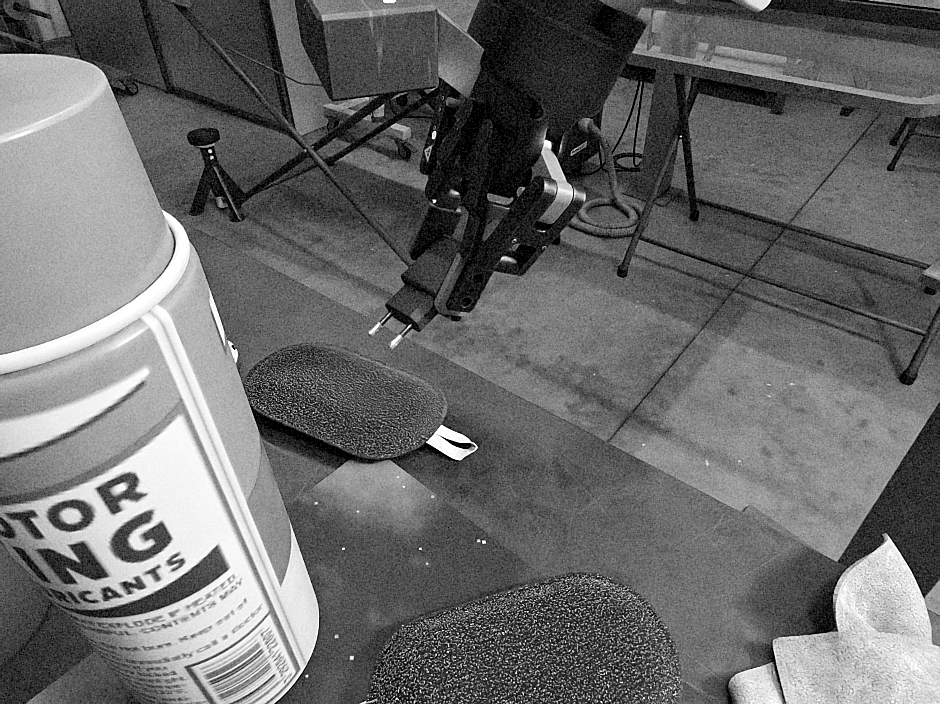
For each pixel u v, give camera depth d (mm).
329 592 315
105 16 3589
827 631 300
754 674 279
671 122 2341
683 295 2046
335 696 278
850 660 273
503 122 311
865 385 1720
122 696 279
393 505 354
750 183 2642
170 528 188
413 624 294
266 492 229
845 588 293
